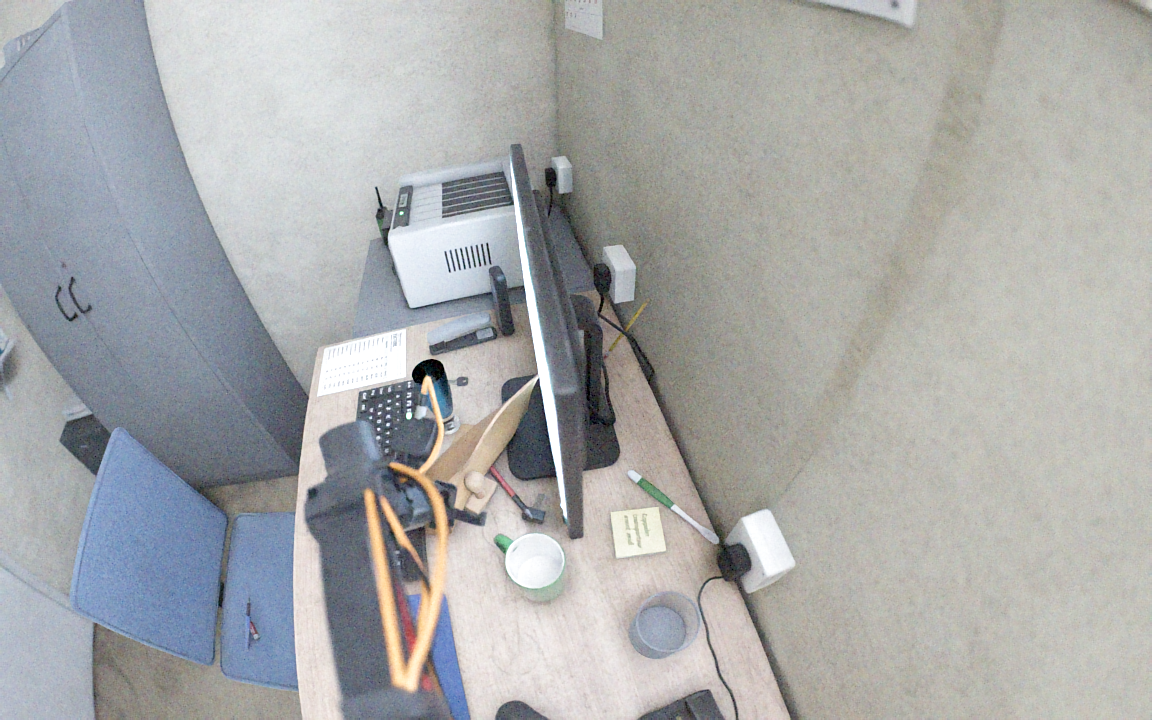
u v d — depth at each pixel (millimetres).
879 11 179
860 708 305
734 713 450
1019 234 151
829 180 301
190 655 544
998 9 102
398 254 928
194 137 845
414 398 819
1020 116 124
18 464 649
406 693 170
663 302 731
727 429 584
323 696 446
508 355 916
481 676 500
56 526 799
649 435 779
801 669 432
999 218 162
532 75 1084
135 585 474
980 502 198
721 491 635
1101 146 80
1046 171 120
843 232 302
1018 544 162
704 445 673
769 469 487
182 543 665
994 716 138
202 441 1209
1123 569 76
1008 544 170
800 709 428
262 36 745
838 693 349
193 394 1061
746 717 443
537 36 1003
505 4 913
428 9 867
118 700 620
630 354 912
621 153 761
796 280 379
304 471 719
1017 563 160
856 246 292
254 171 1007
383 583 224
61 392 1025
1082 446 120
